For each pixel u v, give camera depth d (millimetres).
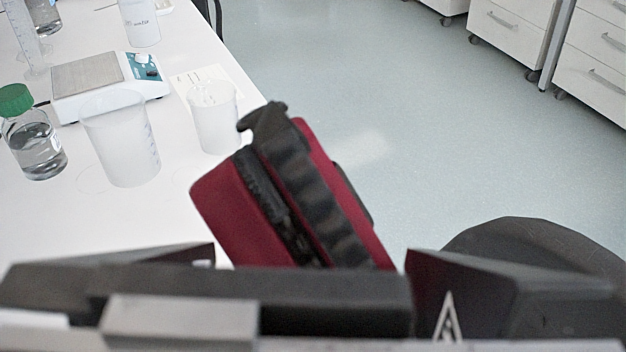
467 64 2691
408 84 2548
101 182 711
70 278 80
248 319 70
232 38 3013
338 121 2320
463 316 111
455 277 118
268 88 2560
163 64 970
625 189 1918
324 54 2817
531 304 442
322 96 2486
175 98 874
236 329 69
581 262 399
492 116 2317
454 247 493
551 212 1840
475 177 2001
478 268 102
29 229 644
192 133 793
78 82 811
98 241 625
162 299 72
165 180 709
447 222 1822
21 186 710
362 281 77
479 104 2395
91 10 1202
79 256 99
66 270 82
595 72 2119
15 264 82
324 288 75
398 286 76
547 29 2304
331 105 2423
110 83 809
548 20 2266
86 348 70
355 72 2654
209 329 68
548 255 418
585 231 1762
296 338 78
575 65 2208
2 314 544
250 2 3433
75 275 81
